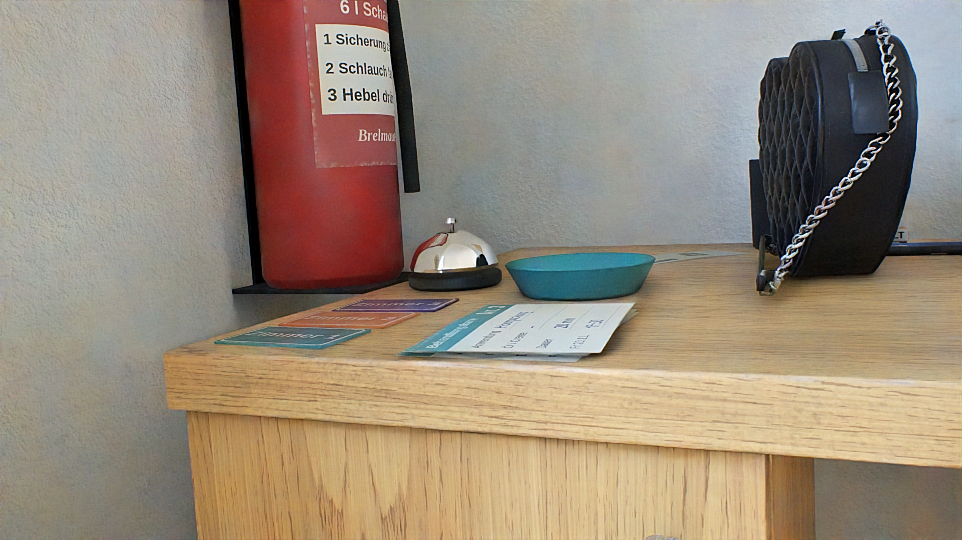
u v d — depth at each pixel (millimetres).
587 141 1081
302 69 807
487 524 461
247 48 838
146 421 770
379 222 850
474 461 460
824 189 592
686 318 528
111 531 732
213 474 537
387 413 460
